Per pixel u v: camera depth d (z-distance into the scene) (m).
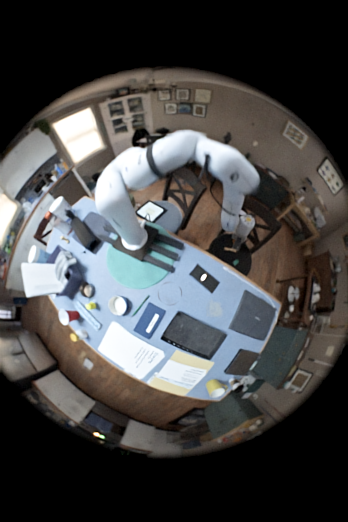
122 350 0.408
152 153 0.163
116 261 0.529
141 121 1.196
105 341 0.418
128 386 0.965
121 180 0.248
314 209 0.760
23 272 0.241
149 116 1.055
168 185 0.818
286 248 1.516
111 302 0.456
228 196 0.324
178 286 0.498
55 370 0.786
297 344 0.453
